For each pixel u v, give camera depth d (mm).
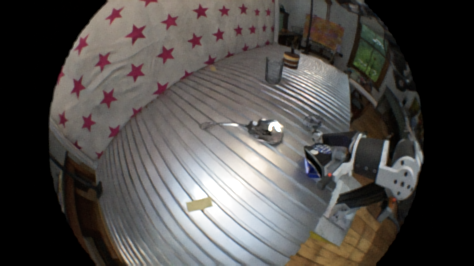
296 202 207
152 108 395
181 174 247
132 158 283
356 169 97
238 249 157
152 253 133
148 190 225
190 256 146
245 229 182
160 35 270
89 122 195
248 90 391
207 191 236
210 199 215
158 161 268
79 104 119
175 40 332
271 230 173
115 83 242
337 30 845
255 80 426
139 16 134
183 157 270
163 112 370
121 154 287
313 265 403
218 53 545
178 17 256
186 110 360
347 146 154
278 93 386
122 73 248
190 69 490
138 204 202
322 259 412
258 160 255
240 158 270
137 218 180
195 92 411
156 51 310
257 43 690
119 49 173
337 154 115
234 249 157
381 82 865
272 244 164
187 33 347
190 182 237
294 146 265
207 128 312
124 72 254
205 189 239
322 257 427
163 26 247
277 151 267
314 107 334
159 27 238
